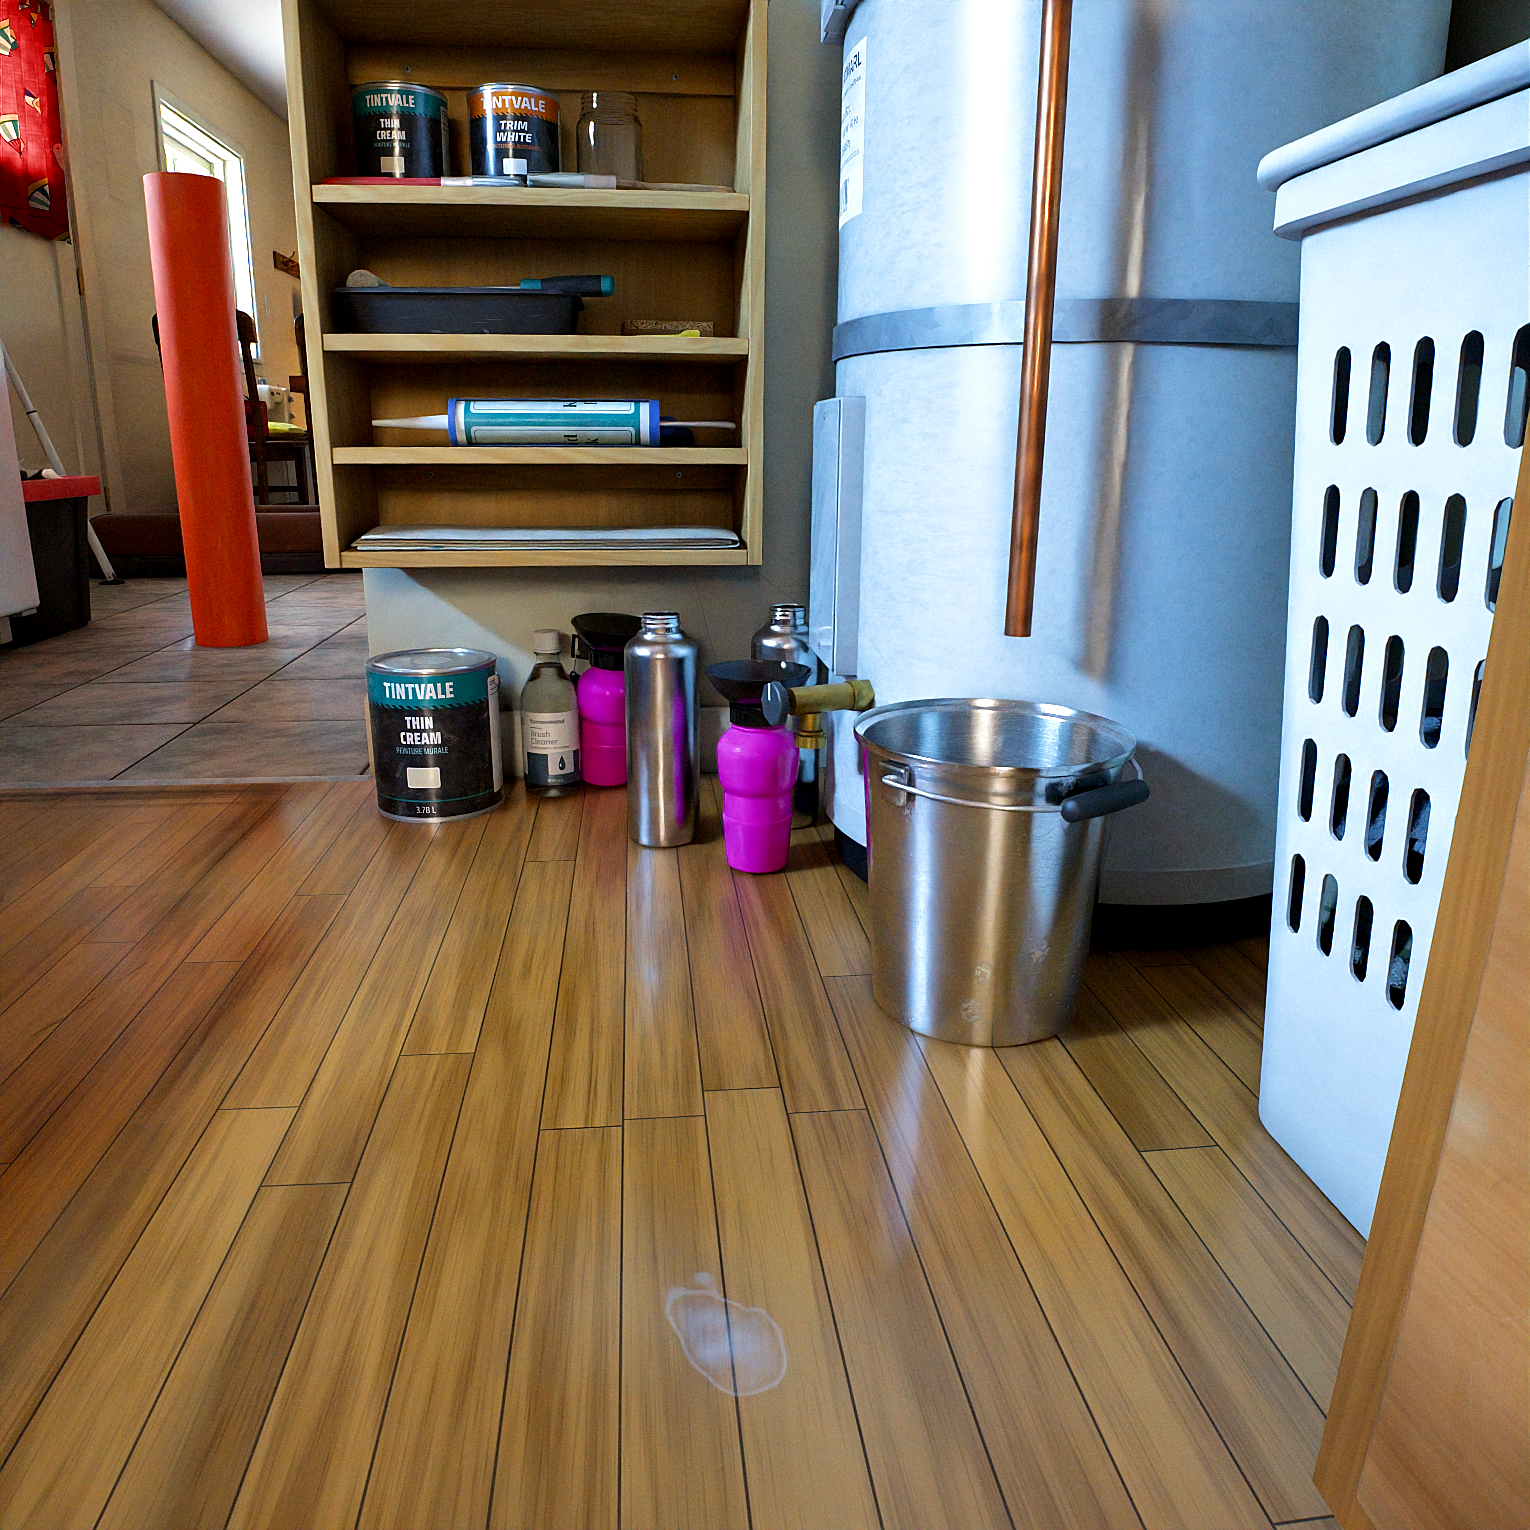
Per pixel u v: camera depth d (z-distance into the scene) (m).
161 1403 0.522
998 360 0.916
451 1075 0.812
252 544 2.493
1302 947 0.689
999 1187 0.693
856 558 1.082
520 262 1.366
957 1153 0.727
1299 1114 0.704
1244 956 1.013
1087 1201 0.680
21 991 0.921
